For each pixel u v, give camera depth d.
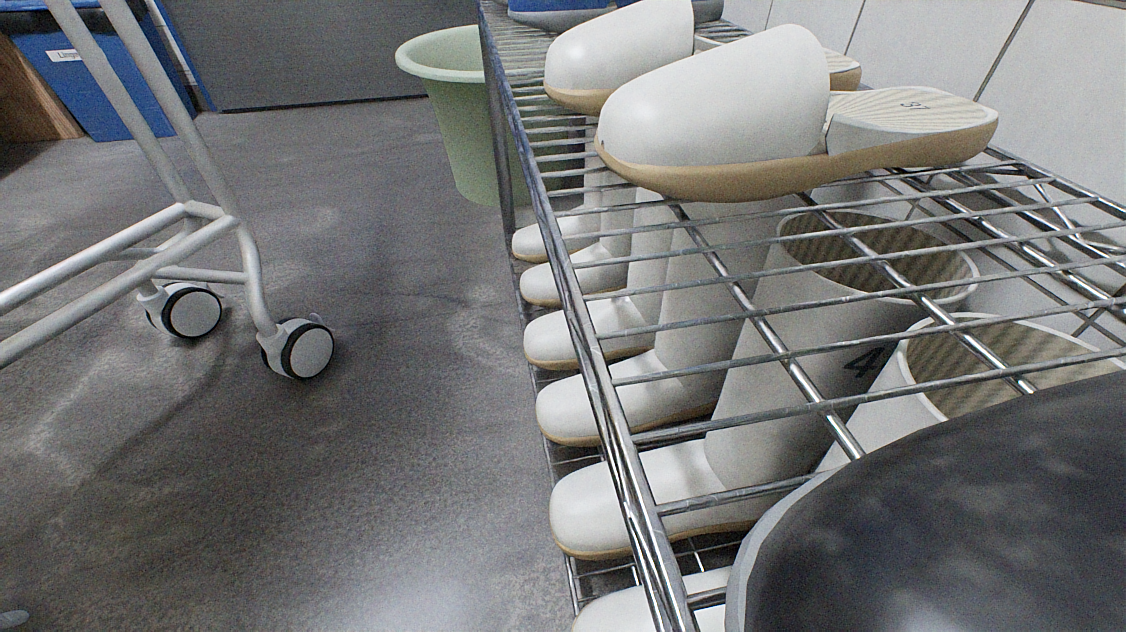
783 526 0.093
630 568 0.609
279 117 1.837
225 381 0.852
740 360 0.178
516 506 0.672
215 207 0.765
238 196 1.368
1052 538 0.064
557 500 0.547
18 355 0.549
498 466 0.719
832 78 0.357
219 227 0.731
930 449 0.086
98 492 0.698
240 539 0.644
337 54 1.808
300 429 0.774
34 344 0.559
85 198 1.374
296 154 1.578
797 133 0.239
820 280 0.302
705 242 0.244
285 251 1.155
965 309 0.365
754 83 0.231
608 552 0.531
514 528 0.649
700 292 0.514
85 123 1.630
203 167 0.691
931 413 0.225
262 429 0.775
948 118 0.284
